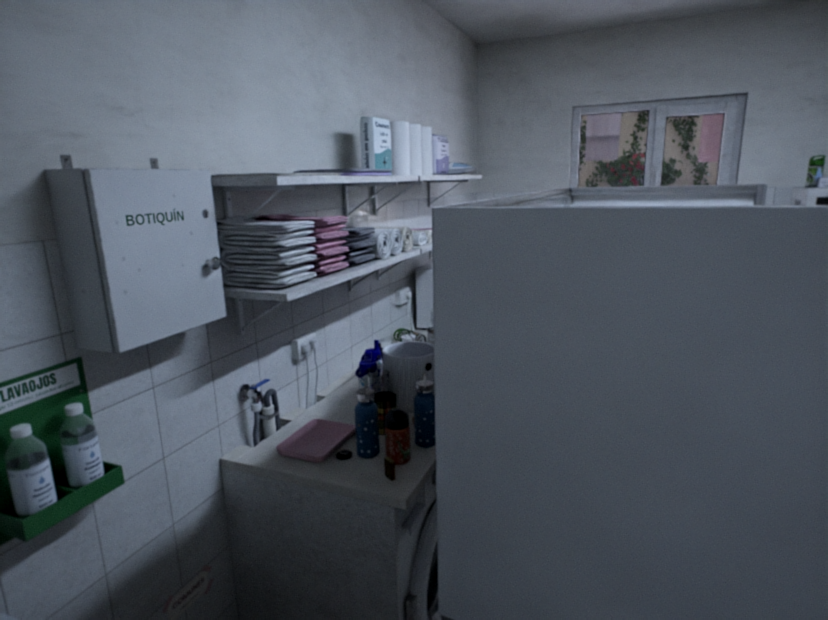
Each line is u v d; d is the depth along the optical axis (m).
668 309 0.863
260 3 1.627
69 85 1.113
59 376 1.129
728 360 0.843
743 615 0.924
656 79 3.298
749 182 3.233
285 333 1.855
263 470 1.535
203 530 1.557
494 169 3.806
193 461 1.501
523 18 3.098
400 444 1.511
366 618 1.508
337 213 2.118
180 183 1.231
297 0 1.792
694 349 0.860
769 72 3.078
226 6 1.500
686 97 3.273
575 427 0.973
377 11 2.310
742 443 0.862
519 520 1.066
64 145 1.111
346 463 1.545
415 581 1.559
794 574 0.875
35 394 1.087
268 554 1.606
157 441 1.381
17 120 1.027
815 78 3.006
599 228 0.878
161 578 1.427
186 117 1.395
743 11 3.061
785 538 0.868
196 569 1.542
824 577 0.857
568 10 2.974
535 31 3.382
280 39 1.724
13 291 1.040
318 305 2.036
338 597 1.533
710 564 0.928
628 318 0.891
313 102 1.916
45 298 1.096
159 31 1.304
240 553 1.654
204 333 1.504
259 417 1.739
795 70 3.031
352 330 2.297
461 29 3.290
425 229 2.504
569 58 3.458
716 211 0.804
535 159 3.681
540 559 1.066
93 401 1.209
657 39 3.250
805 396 0.811
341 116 2.096
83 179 1.040
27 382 1.071
